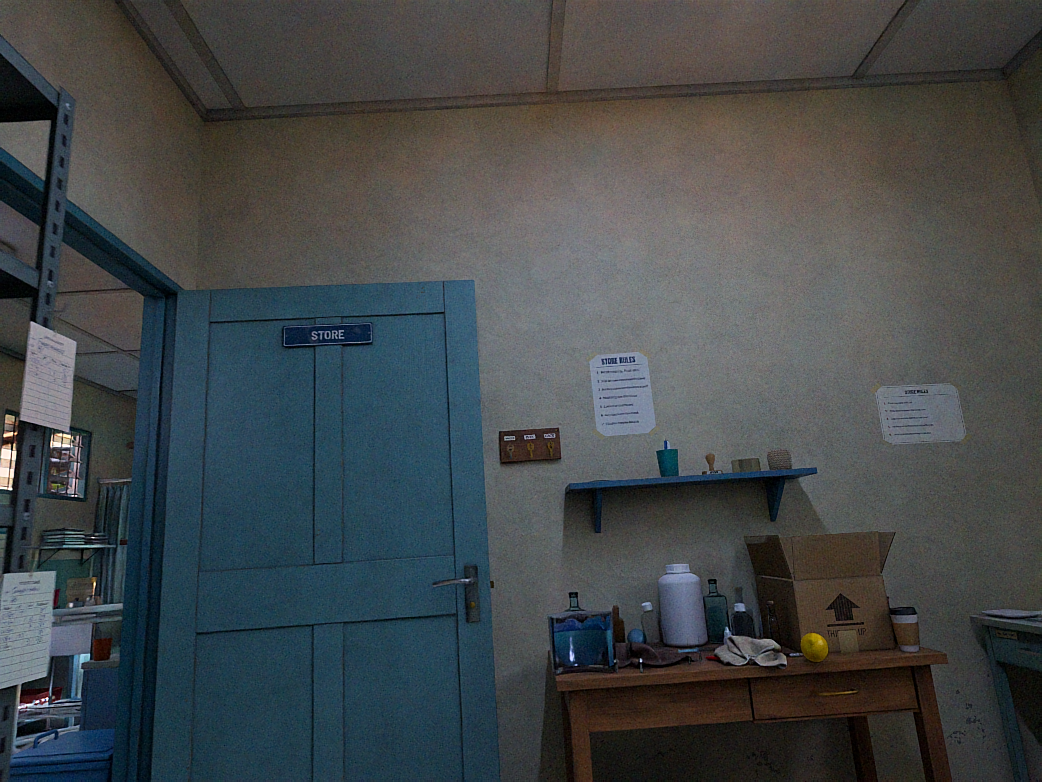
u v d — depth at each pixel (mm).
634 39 2386
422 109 2625
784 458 2202
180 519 2112
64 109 1115
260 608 2065
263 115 2598
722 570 2241
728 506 2289
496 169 2575
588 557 2247
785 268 2491
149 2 2095
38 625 959
